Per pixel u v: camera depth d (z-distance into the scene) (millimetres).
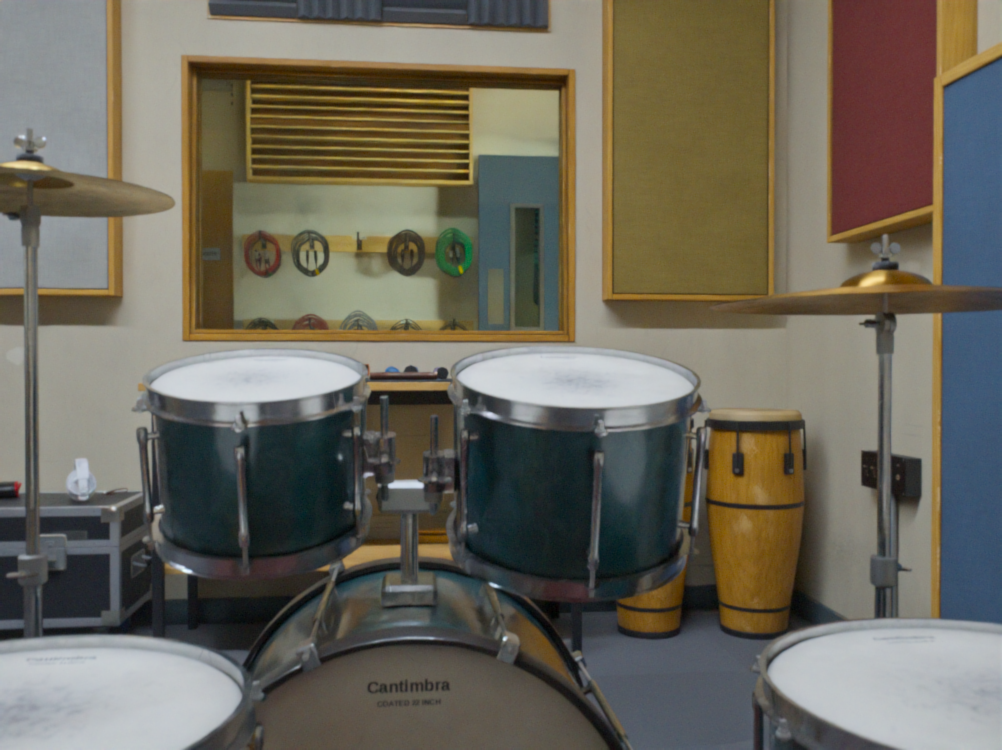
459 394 1130
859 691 818
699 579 3416
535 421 1046
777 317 3436
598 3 3345
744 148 3317
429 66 3272
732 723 2313
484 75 3335
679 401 1084
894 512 2641
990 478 1865
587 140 3347
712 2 3296
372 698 1048
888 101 2527
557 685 1049
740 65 3311
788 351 3418
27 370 1348
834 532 3052
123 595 2819
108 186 1370
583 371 1229
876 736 718
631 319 3374
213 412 1022
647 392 1133
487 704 1063
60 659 815
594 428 1034
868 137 2637
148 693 730
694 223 3300
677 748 2161
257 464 1046
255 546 1071
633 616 3041
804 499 3079
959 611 1971
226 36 3201
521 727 1067
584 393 1121
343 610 1245
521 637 1214
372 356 3272
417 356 3290
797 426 3003
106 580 2768
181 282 3196
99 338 3168
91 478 2896
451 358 3303
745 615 3026
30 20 3041
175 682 755
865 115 2654
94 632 2801
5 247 3042
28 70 3042
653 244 3284
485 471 1109
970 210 1930
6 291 3037
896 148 2486
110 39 3063
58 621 2753
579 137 3344
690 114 3293
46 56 3048
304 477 1075
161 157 3182
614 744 1057
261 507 1061
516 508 1089
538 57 3323
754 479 2968
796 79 3344
